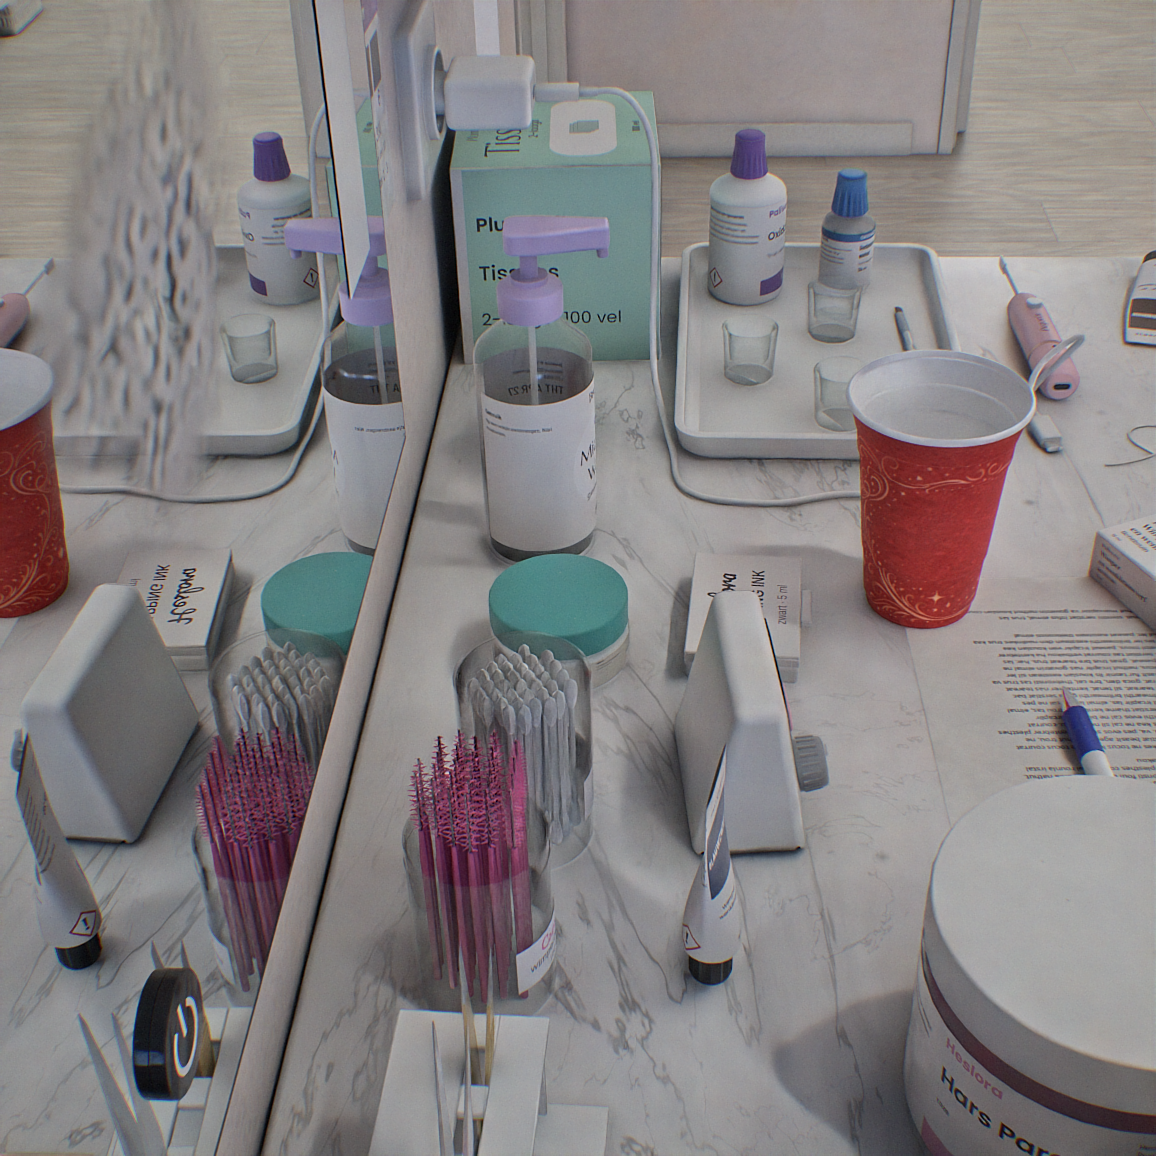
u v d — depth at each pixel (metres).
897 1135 0.529
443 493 0.845
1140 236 3.170
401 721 0.700
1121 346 0.953
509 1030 0.508
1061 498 0.826
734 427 0.881
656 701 0.706
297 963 0.592
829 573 0.779
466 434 0.892
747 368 0.933
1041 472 0.846
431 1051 0.502
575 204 0.896
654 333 0.875
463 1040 0.505
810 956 0.590
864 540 0.735
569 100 0.817
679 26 3.403
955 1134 0.493
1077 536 0.798
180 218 0.328
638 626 0.750
